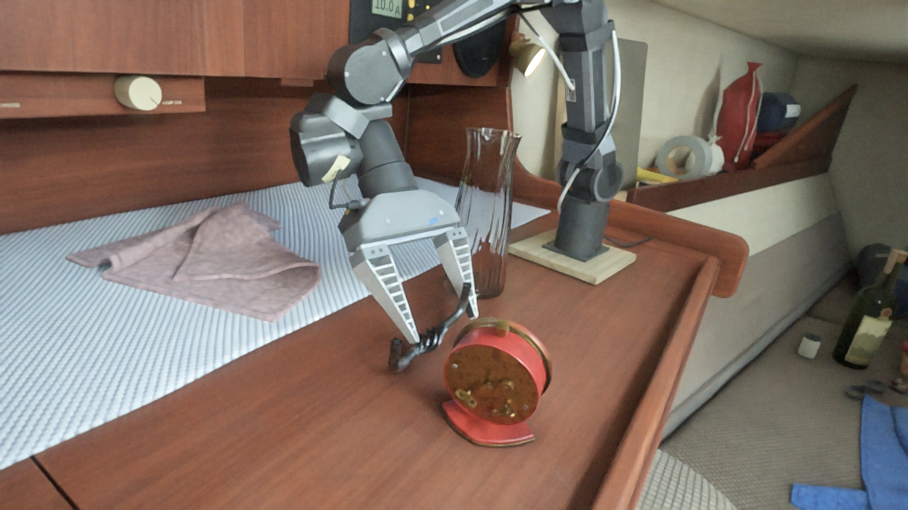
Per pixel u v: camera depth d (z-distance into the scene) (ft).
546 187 3.559
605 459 1.257
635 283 2.383
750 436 3.177
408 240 1.719
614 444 1.313
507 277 2.291
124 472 1.065
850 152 6.789
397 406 1.368
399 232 1.638
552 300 2.109
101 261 1.870
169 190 2.729
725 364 3.928
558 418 1.390
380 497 1.079
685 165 5.091
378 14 2.427
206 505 1.012
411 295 2.016
